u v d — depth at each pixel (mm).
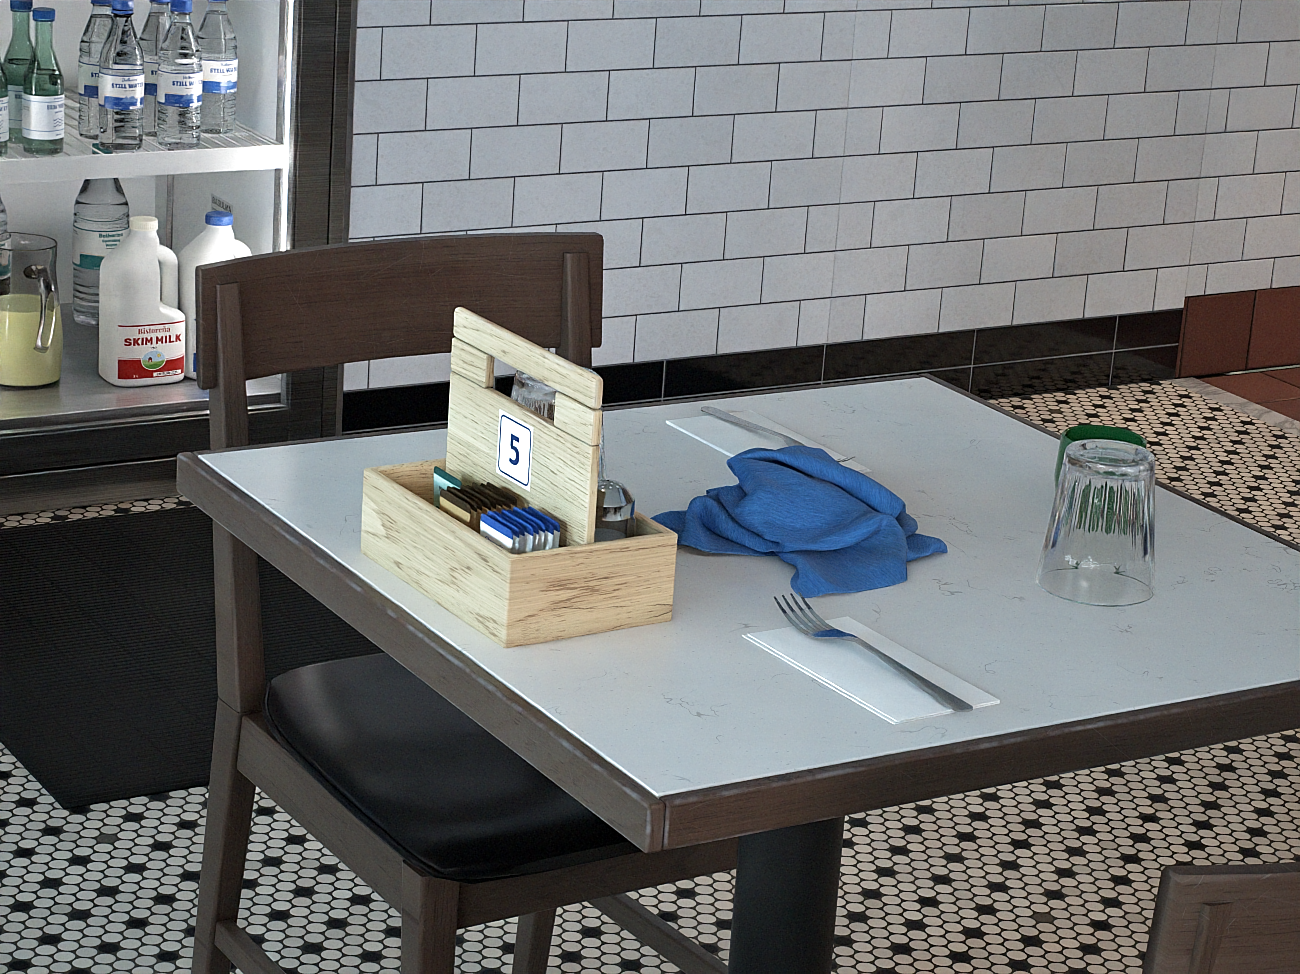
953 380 5271
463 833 2436
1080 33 5186
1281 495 4922
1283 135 5491
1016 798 3708
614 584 2041
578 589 2026
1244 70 5398
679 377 4976
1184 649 2092
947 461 2460
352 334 2764
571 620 2030
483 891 2473
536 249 2832
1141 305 5439
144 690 3830
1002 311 5281
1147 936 3375
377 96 4545
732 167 4906
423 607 2070
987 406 2619
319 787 2594
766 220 4971
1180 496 2418
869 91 4998
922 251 5153
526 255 2830
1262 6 5375
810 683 1987
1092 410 5309
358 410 4689
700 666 2002
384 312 2779
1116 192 5331
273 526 2210
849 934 3331
